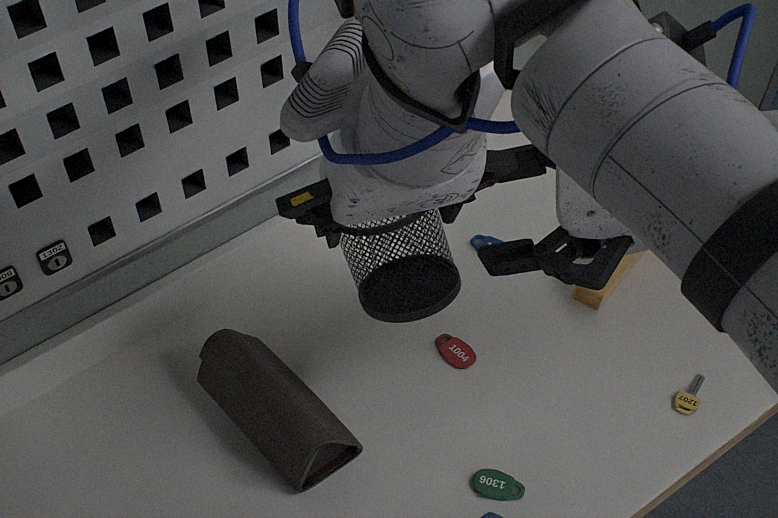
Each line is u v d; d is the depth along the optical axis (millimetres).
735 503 1934
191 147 891
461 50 468
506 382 1054
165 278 1060
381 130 603
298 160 995
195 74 835
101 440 1016
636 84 415
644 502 975
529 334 1089
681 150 401
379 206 710
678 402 1034
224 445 1012
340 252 1155
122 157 848
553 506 973
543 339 1085
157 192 903
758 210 379
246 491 983
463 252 1154
